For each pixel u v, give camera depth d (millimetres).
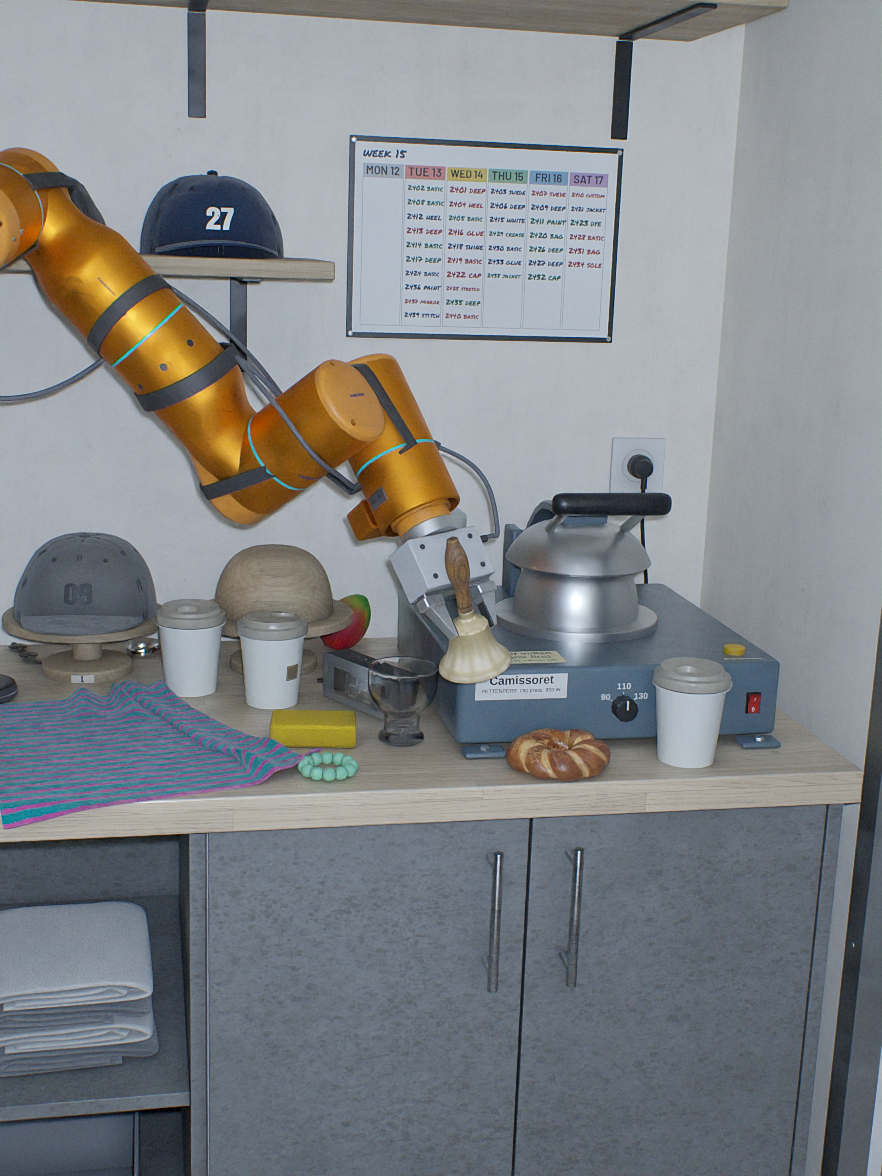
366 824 1568
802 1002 1781
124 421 2034
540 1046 1722
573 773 1600
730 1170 1819
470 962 1677
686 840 1696
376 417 1569
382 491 1600
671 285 2146
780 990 1771
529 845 1667
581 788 1609
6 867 2122
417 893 1643
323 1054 1667
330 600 1969
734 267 2126
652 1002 1739
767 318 2016
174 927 2078
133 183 1963
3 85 1903
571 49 2037
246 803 1535
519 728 1698
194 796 1528
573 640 1802
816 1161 1900
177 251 1820
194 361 1549
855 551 1775
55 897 2147
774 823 1715
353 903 1630
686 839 1696
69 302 1522
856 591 1773
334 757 1627
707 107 2095
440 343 2098
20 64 1901
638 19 1881
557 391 2149
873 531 1730
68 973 1722
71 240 1518
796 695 1941
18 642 2077
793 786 1662
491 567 1629
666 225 2123
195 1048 1655
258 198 1854
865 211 1739
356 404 1548
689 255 2141
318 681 1935
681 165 2107
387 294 2060
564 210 2082
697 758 1661
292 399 1549
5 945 1788
